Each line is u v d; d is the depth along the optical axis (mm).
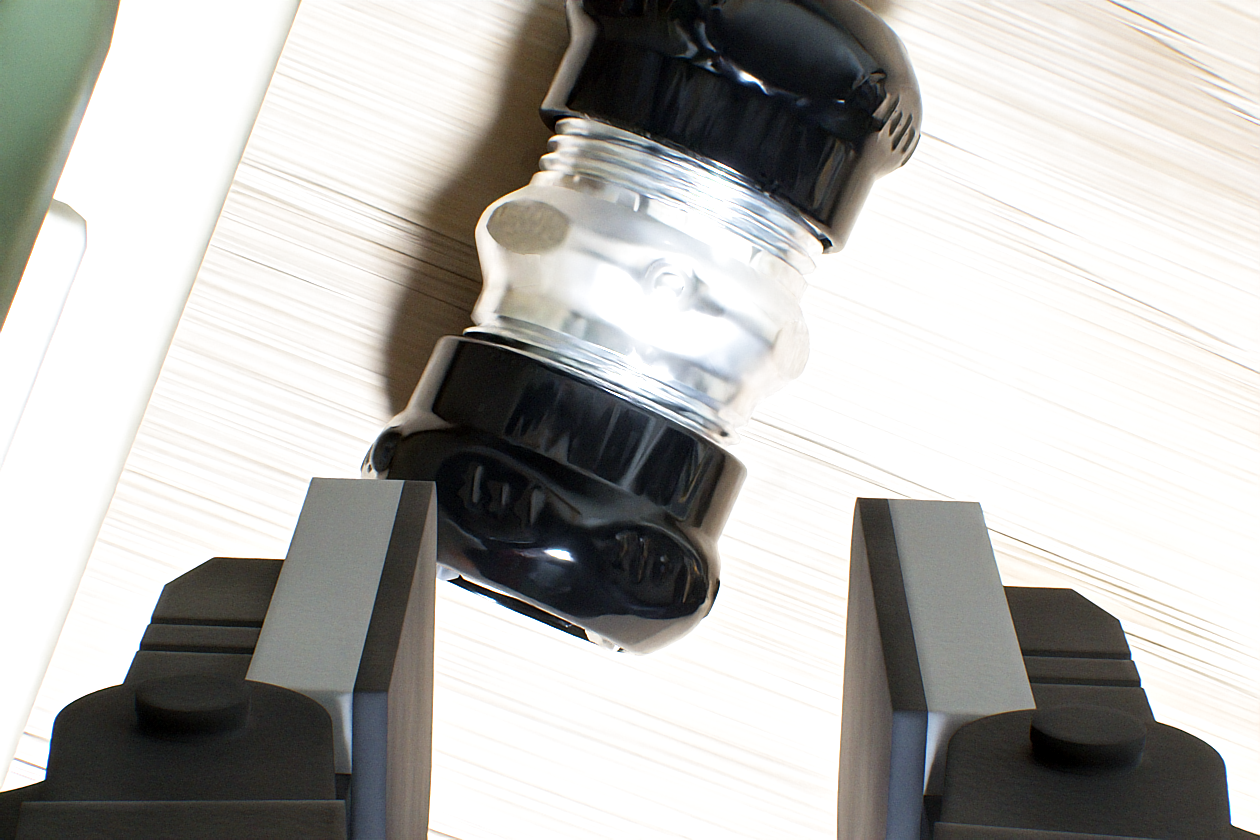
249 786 153
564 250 278
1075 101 314
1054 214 313
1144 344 315
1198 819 153
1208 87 316
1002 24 312
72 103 184
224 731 158
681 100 279
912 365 311
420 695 194
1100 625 192
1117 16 314
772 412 308
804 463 309
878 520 195
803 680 309
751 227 281
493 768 303
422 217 302
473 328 285
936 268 311
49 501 252
